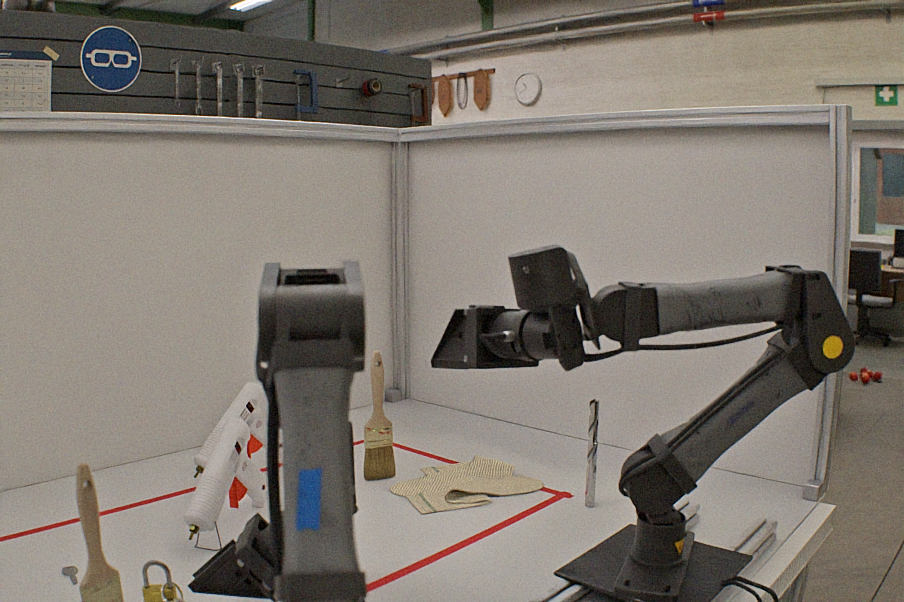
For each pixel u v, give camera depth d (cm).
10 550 96.2
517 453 145.9
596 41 712.5
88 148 125.1
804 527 107.0
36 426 122.2
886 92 532.4
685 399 137.5
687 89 654.3
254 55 237.5
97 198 127.5
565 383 155.7
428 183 175.9
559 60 744.5
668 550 87.1
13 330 118.0
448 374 177.8
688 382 136.8
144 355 137.5
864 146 809.6
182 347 143.5
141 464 135.8
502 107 800.6
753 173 124.2
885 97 533.6
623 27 672.7
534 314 87.2
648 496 86.5
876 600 237.2
